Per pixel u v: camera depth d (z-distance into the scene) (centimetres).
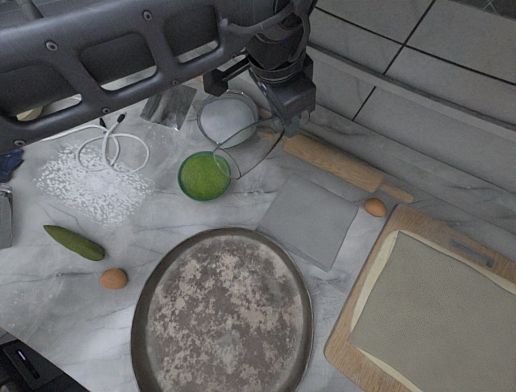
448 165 64.0
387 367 57.1
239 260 65.8
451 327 59.1
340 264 65.7
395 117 60.1
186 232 68.0
